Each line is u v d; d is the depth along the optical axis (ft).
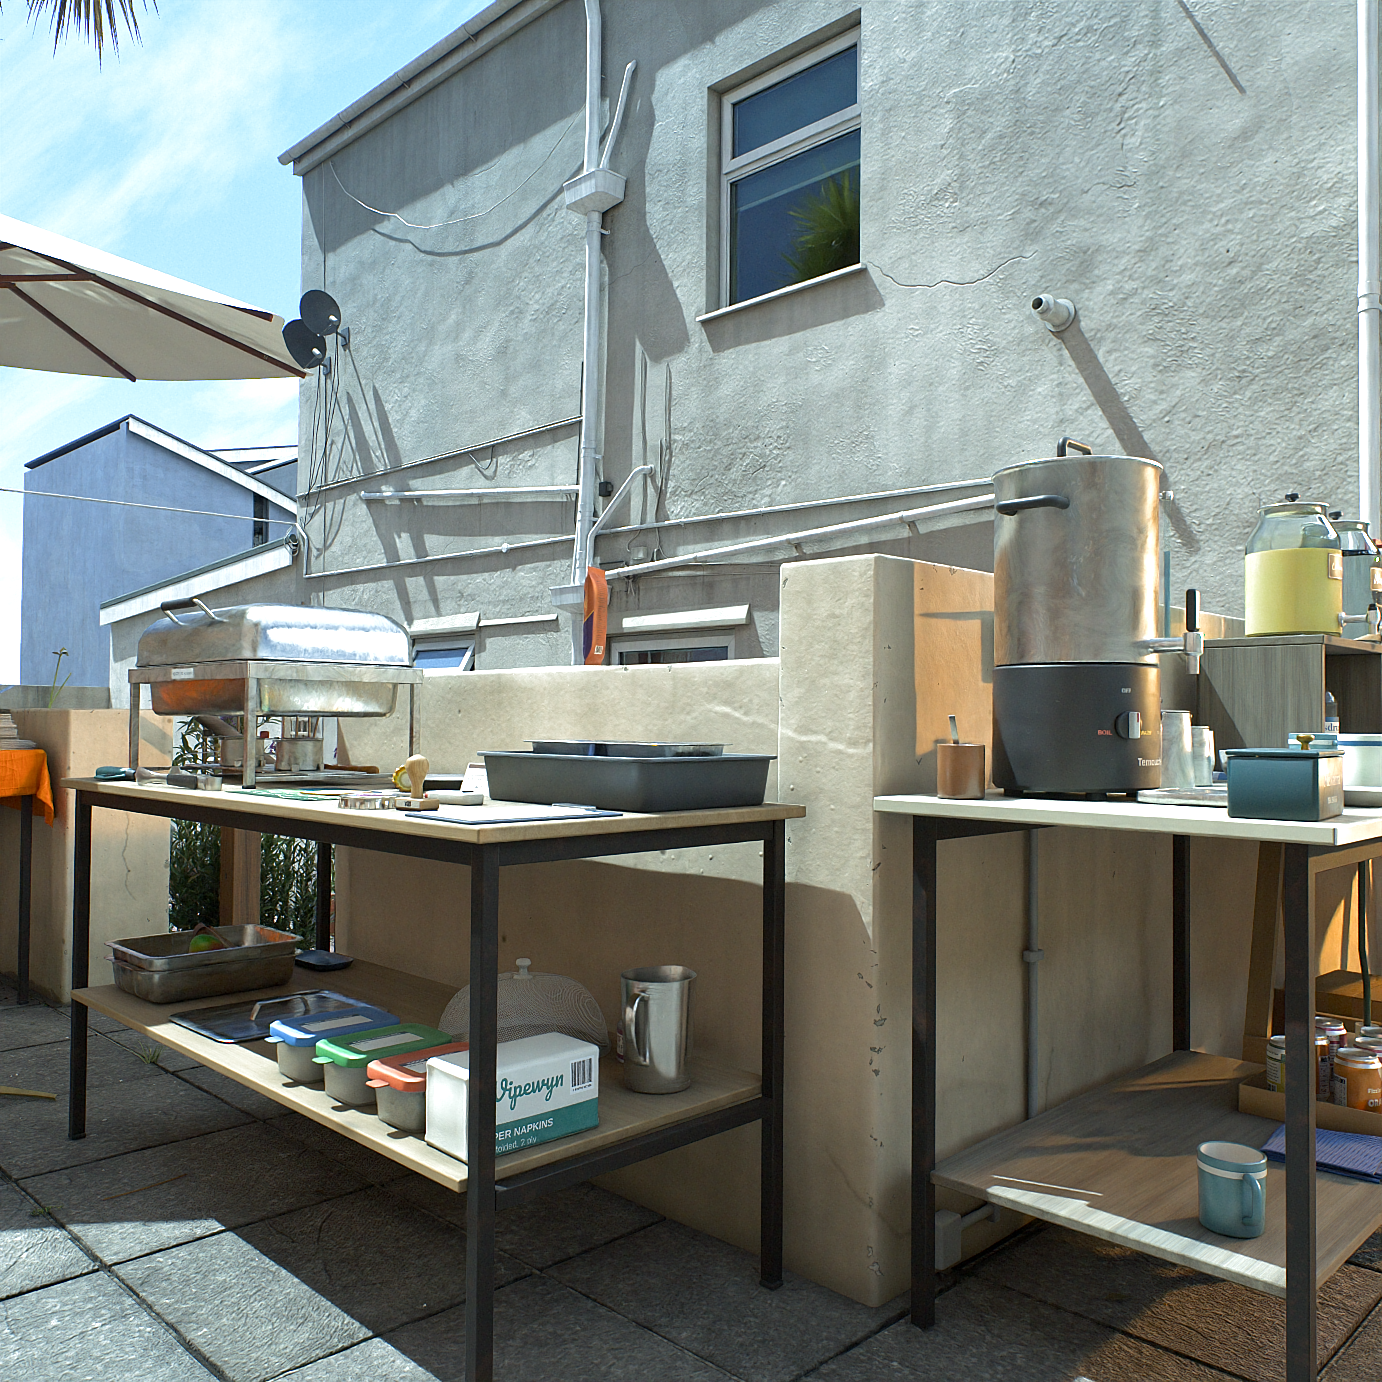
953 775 5.337
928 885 5.438
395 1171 7.228
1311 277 15.462
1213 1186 4.789
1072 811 4.797
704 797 5.505
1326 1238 4.752
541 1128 4.953
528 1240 6.287
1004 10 18.759
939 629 6.047
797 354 21.656
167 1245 6.189
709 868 6.426
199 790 6.608
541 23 27.307
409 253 31.128
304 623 7.060
